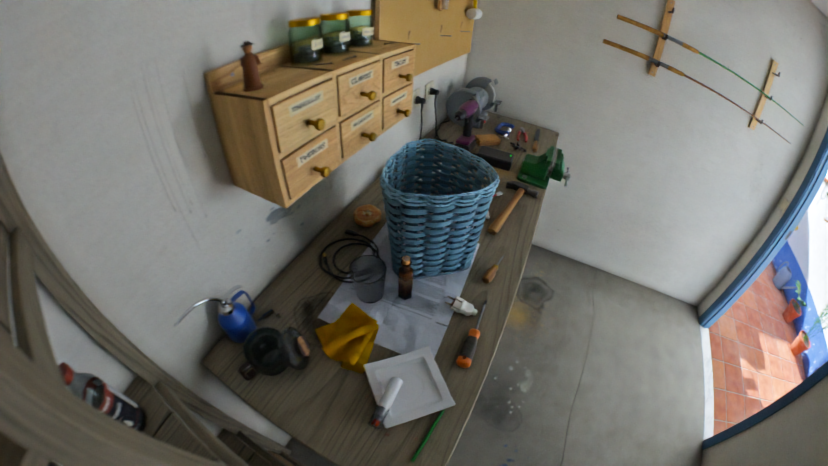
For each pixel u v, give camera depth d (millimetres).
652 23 1063
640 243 1827
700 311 1776
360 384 624
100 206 313
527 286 1960
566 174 1209
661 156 1448
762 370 1335
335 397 595
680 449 1086
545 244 2198
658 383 1425
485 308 795
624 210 1757
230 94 433
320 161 580
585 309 1839
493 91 1605
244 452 678
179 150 436
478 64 1634
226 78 454
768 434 610
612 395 1402
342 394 602
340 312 753
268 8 475
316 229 943
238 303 651
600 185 1745
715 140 1214
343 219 1004
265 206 704
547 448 1212
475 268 892
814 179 771
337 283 819
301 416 552
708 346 1577
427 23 1022
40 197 200
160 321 478
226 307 600
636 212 1723
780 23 593
